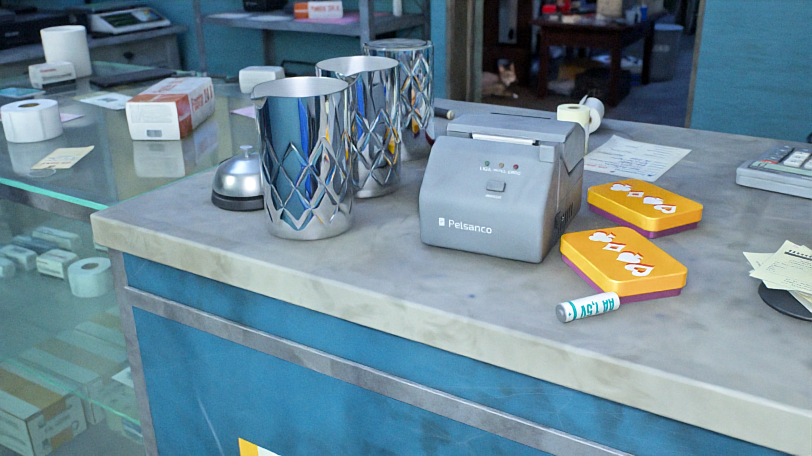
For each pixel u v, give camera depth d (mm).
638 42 7707
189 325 807
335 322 694
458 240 670
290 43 3160
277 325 738
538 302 594
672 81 5907
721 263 653
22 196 907
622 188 771
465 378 634
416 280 633
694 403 495
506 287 618
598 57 6561
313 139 675
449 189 658
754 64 2256
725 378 492
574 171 710
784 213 759
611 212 742
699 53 2327
